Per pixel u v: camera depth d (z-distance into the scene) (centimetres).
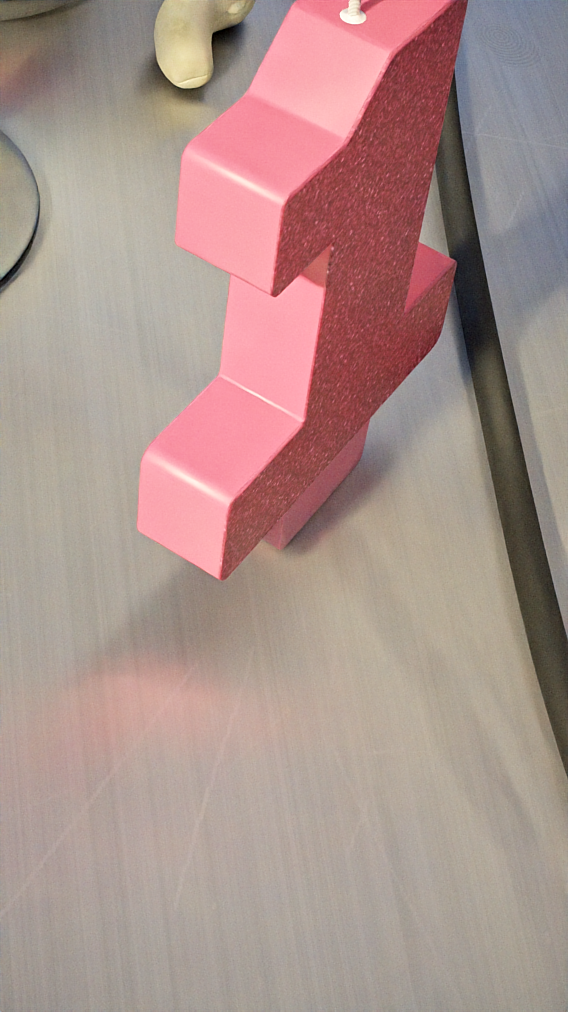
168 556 25.3
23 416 26.6
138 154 30.5
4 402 26.7
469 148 31.5
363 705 24.1
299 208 19.5
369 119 19.9
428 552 25.8
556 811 23.4
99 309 28.1
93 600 24.7
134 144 30.6
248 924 21.9
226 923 21.9
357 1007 21.4
